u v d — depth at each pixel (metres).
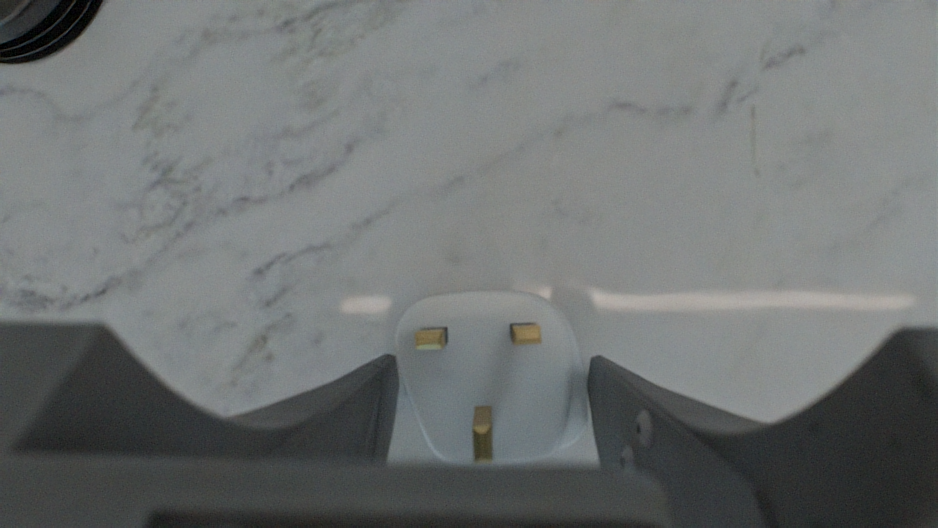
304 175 0.173
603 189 0.170
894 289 0.166
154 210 0.174
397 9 0.175
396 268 0.171
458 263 0.170
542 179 0.171
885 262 0.167
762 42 0.171
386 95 0.174
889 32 0.170
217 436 0.063
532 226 0.170
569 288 0.169
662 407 0.098
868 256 0.167
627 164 0.170
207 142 0.174
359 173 0.173
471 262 0.170
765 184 0.169
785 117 0.170
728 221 0.169
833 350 0.166
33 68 0.177
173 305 0.172
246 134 0.174
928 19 0.170
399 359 0.152
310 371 0.170
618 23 0.173
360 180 0.172
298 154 0.173
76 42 0.177
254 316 0.171
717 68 0.171
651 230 0.169
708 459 0.076
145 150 0.175
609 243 0.169
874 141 0.169
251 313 0.171
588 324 0.168
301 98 0.174
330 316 0.170
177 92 0.176
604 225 0.170
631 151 0.171
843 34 0.171
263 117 0.174
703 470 0.078
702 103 0.171
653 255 0.169
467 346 0.152
